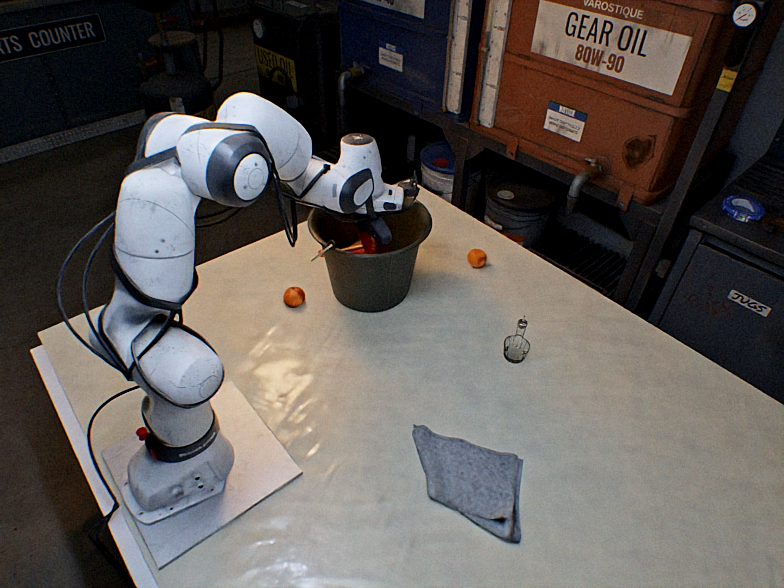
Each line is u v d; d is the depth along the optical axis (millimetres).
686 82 1456
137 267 741
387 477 1083
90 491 1839
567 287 1551
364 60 2402
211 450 1004
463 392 1252
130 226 720
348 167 1111
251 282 1532
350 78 2385
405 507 1036
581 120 1747
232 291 1501
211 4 6306
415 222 1440
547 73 1756
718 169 1933
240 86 4731
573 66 1684
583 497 1059
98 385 1239
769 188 1756
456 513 1029
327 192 1112
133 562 945
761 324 1616
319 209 1409
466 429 1175
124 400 1209
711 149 1886
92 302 2565
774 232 1548
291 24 2677
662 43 1459
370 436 1156
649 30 1468
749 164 2048
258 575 933
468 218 1812
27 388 2165
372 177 1144
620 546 986
